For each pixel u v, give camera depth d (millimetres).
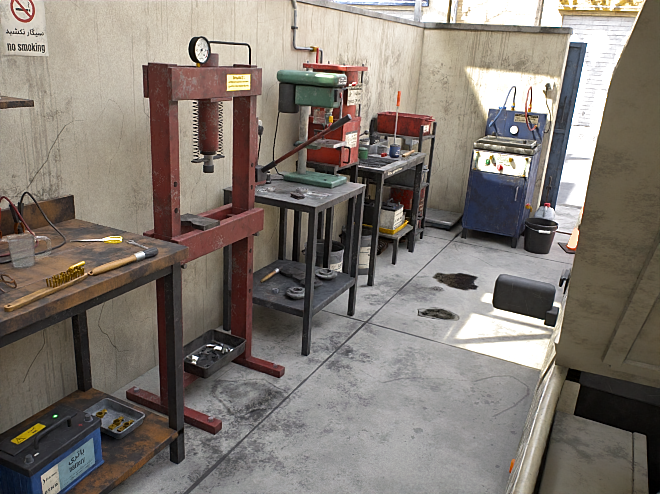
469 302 3750
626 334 986
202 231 2240
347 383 2744
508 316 3580
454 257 4582
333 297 3124
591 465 1078
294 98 3100
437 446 2340
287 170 3548
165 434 2075
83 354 2245
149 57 2354
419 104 5474
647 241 798
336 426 2424
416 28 5097
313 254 2788
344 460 2225
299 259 3673
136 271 1716
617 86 607
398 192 5027
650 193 720
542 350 3181
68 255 1772
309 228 2751
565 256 4778
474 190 4915
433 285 3992
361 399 2624
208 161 2301
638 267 850
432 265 4375
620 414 1242
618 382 1175
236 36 2836
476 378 2858
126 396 2512
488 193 4868
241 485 2065
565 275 1990
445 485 2129
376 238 3796
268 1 3018
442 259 4519
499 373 2918
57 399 2277
